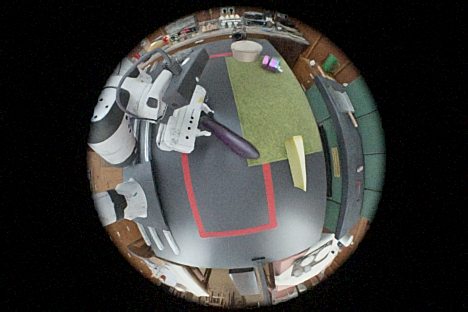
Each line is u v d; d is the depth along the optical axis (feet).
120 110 0.210
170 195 0.905
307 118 0.927
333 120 0.874
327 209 1.140
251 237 0.868
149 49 1.086
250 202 0.895
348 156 0.739
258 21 1.155
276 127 0.922
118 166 0.363
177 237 0.868
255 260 0.809
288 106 0.937
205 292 1.173
